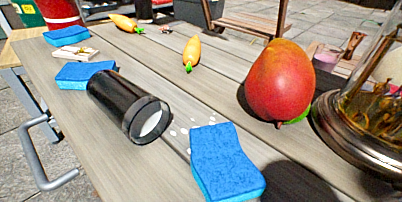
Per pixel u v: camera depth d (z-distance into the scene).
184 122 0.304
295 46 0.279
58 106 0.322
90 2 2.047
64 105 0.324
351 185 0.230
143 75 0.411
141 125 0.265
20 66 0.664
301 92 0.249
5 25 1.806
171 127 0.294
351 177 0.238
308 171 0.243
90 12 1.876
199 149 0.230
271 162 0.251
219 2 1.350
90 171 0.231
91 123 0.294
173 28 0.665
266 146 0.272
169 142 0.275
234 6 3.419
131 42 0.553
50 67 0.423
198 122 0.305
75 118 0.301
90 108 0.321
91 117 0.304
